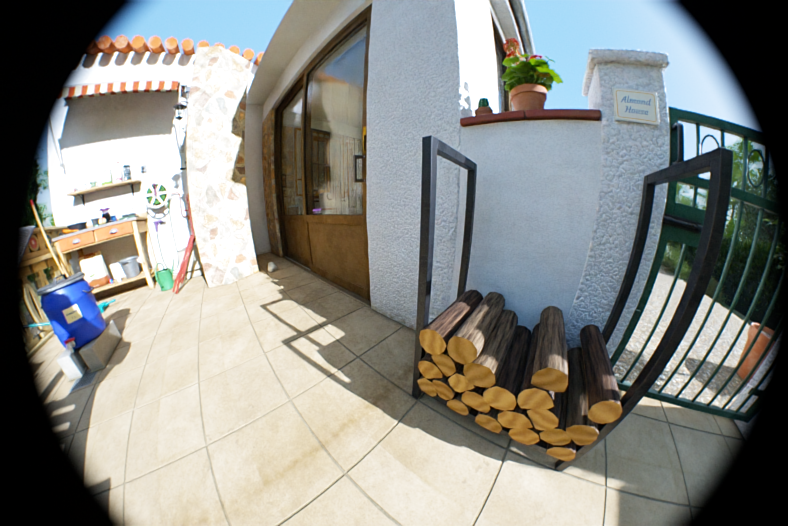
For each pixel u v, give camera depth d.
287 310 1.140
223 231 1.384
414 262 0.888
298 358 0.755
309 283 1.579
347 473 0.351
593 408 0.228
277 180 2.109
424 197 0.393
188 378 0.504
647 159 0.248
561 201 0.452
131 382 0.345
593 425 0.232
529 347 0.478
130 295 1.011
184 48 0.728
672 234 0.259
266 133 1.967
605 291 0.408
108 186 0.711
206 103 0.896
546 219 0.496
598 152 0.341
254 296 1.289
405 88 0.660
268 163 2.050
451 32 0.449
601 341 0.352
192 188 1.086
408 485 0.330
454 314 0.515
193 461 0.243
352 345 0.871
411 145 0.733
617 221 0.351
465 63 0.519
